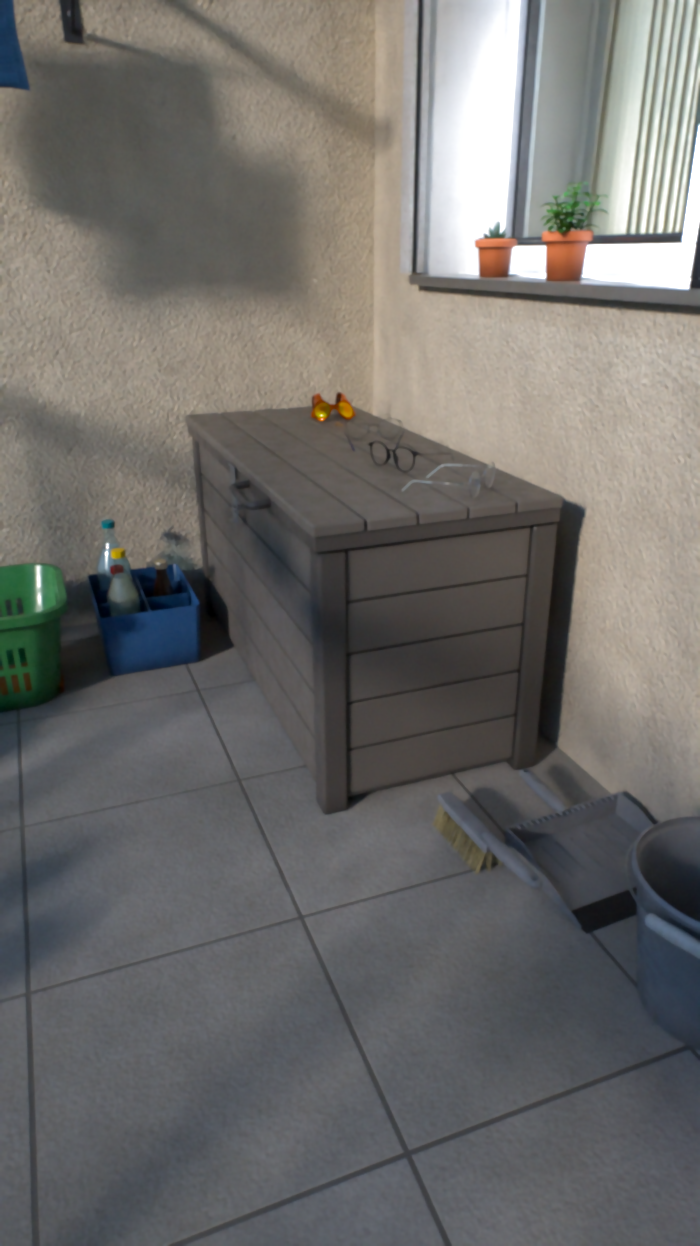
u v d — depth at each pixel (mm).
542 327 1606
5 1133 1011
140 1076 1076
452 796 1512
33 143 1919
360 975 1219
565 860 1438
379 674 1492
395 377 2263
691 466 1297
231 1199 938
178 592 2268
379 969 1229
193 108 2003
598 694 1610
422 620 1481
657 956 1092
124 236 2050
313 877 1408
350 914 1330
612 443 1463
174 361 2196
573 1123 1016
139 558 2357
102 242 2038
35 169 1938
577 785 1645
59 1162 978
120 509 2288
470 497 1468
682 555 1343
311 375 2337
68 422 2160
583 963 1238
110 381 2159
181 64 1963
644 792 1524
